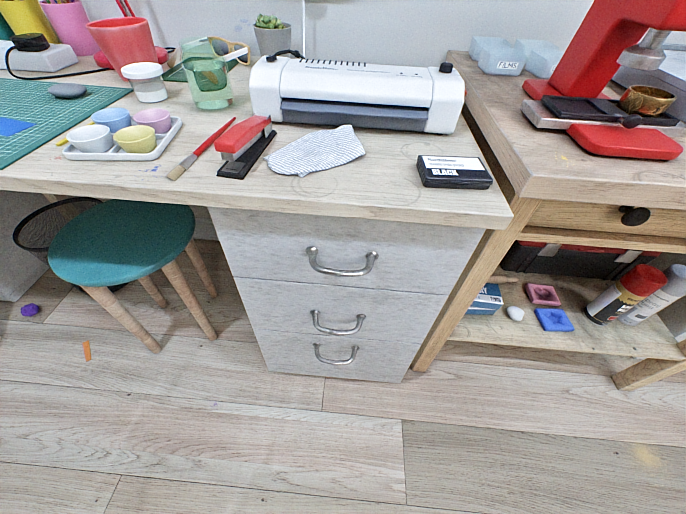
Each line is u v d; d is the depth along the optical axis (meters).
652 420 0.880
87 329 1.012
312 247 0.454
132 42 0.556
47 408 0.843
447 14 0.693
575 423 0.867
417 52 0.753
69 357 0.945
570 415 0.881
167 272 0.712
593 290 0.898
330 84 0.454
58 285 1.131
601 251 0.827
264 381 0.916
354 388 0.911
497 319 0.816
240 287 0.556
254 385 0.907
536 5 0.669
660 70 0.502
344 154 0.427
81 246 0.679
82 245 0.681
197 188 0.370
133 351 0.966
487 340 0.773
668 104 0.392
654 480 0.780
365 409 0.872
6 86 0.567
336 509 0.717
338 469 0.771
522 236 0.501
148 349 0.972
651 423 0.874
